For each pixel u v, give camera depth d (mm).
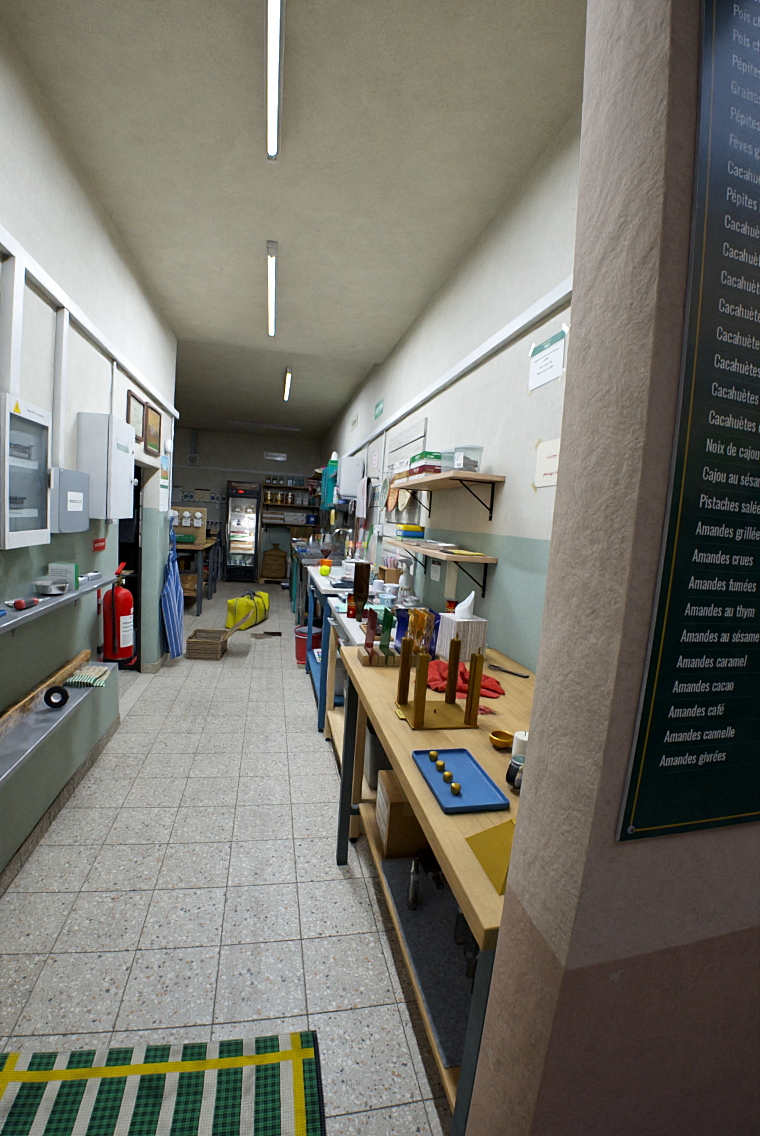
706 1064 457
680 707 371
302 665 4205
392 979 1336
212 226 2233
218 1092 998
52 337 1723
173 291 2969
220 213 2124
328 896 1647
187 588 6154
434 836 722
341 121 1552
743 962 443
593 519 398
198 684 3615
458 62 1291
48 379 1723
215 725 2946
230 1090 1005
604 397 387
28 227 1469
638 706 369
